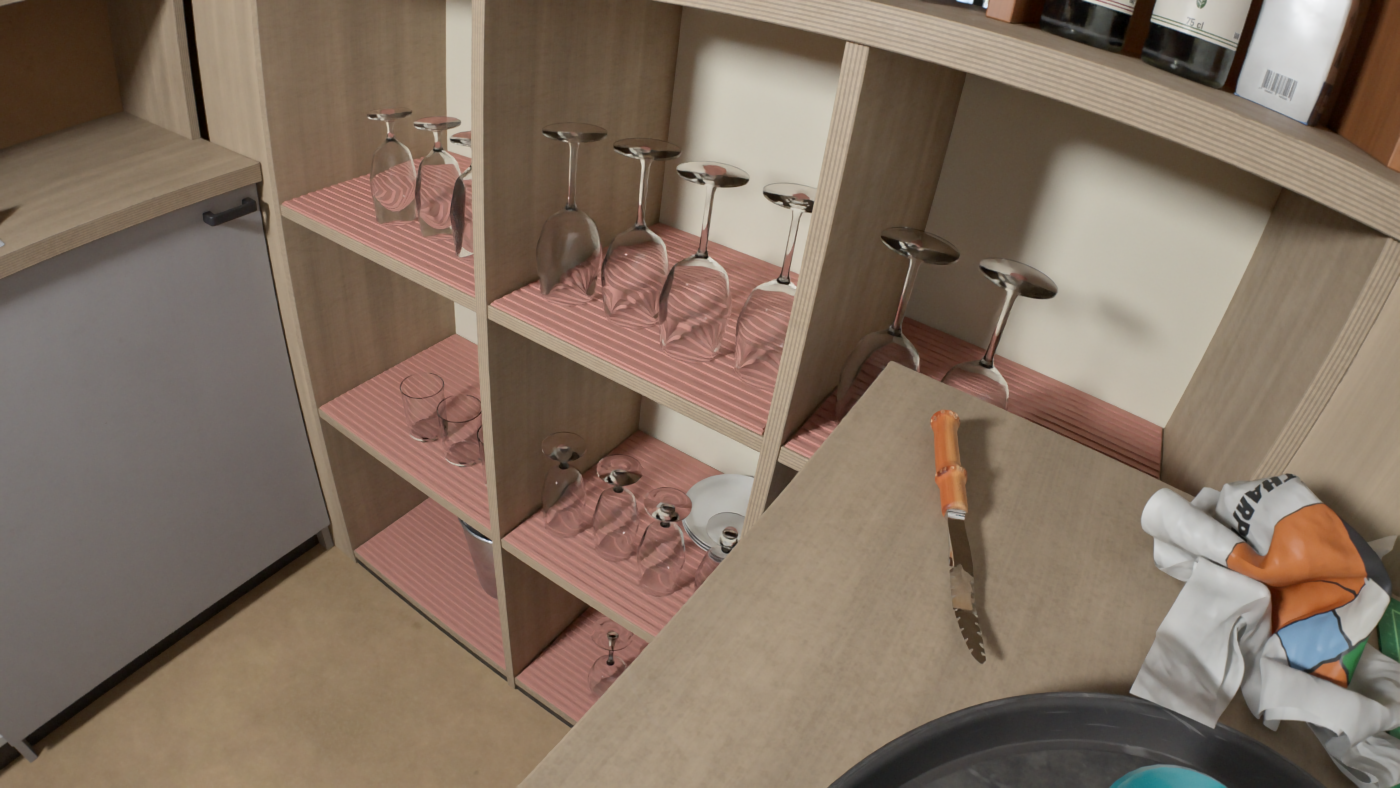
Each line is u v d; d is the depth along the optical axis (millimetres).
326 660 1243
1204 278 672
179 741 1047
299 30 880
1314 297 421
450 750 1146
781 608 349
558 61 729
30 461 811
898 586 368
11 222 748
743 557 374
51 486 851
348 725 1147
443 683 1250
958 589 363
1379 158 392
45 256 729
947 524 400
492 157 712
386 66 1032
